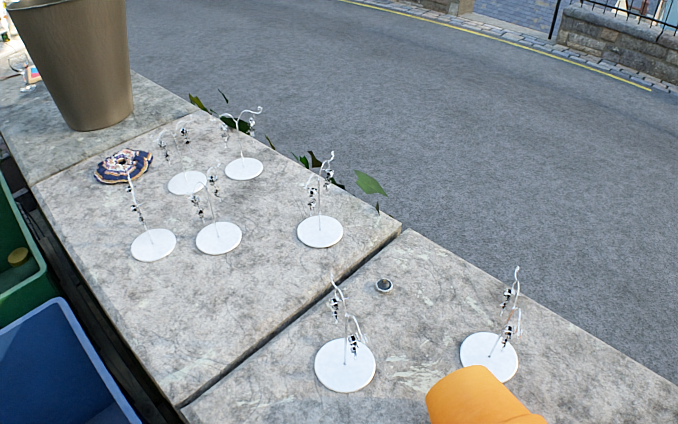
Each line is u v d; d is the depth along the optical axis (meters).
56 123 0.928
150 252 0.597
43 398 0.686
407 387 0.446
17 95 1.079
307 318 0.519
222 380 0.458
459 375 0.370
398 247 0.615
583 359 0.463
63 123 0.926
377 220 0.660
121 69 0.862
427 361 0.471
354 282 0.564
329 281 0.576
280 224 0.653
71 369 0.713
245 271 0.580
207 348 0.485
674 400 0.410
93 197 0.705
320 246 0.612
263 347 0.494
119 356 0.927
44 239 1.227
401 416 0.421
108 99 0.867
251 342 0.499
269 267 0.586
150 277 0.567
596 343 0.479
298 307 0.542
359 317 0.520
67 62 0.773
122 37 0.831
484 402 0.338
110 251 0.605
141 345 0.484
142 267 0.580
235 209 0.678
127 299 0.537
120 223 0.653
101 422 0.795
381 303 0.537
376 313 0.525
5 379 0.609
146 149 0.825
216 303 0.537
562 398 0.427
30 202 2.126
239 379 0.453
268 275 0.575
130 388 0.866
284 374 0.459
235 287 0.558
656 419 0.396
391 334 0.500
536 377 0.449
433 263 0.590
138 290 0.549
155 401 1.352
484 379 0.362
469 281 0.563
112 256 0.597
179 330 0.503
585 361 0.461
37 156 0.816
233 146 0.829
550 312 0.518
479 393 0.347
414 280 0.566
